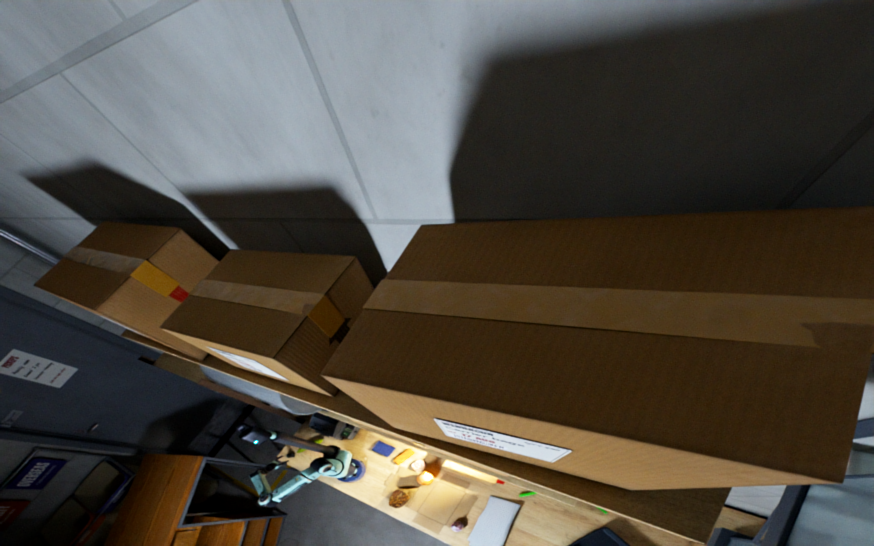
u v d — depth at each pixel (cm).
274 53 24.3
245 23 23.1
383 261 45.1
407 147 27.4
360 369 24.3
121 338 191.3
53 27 29.3
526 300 22.1
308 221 42.8
